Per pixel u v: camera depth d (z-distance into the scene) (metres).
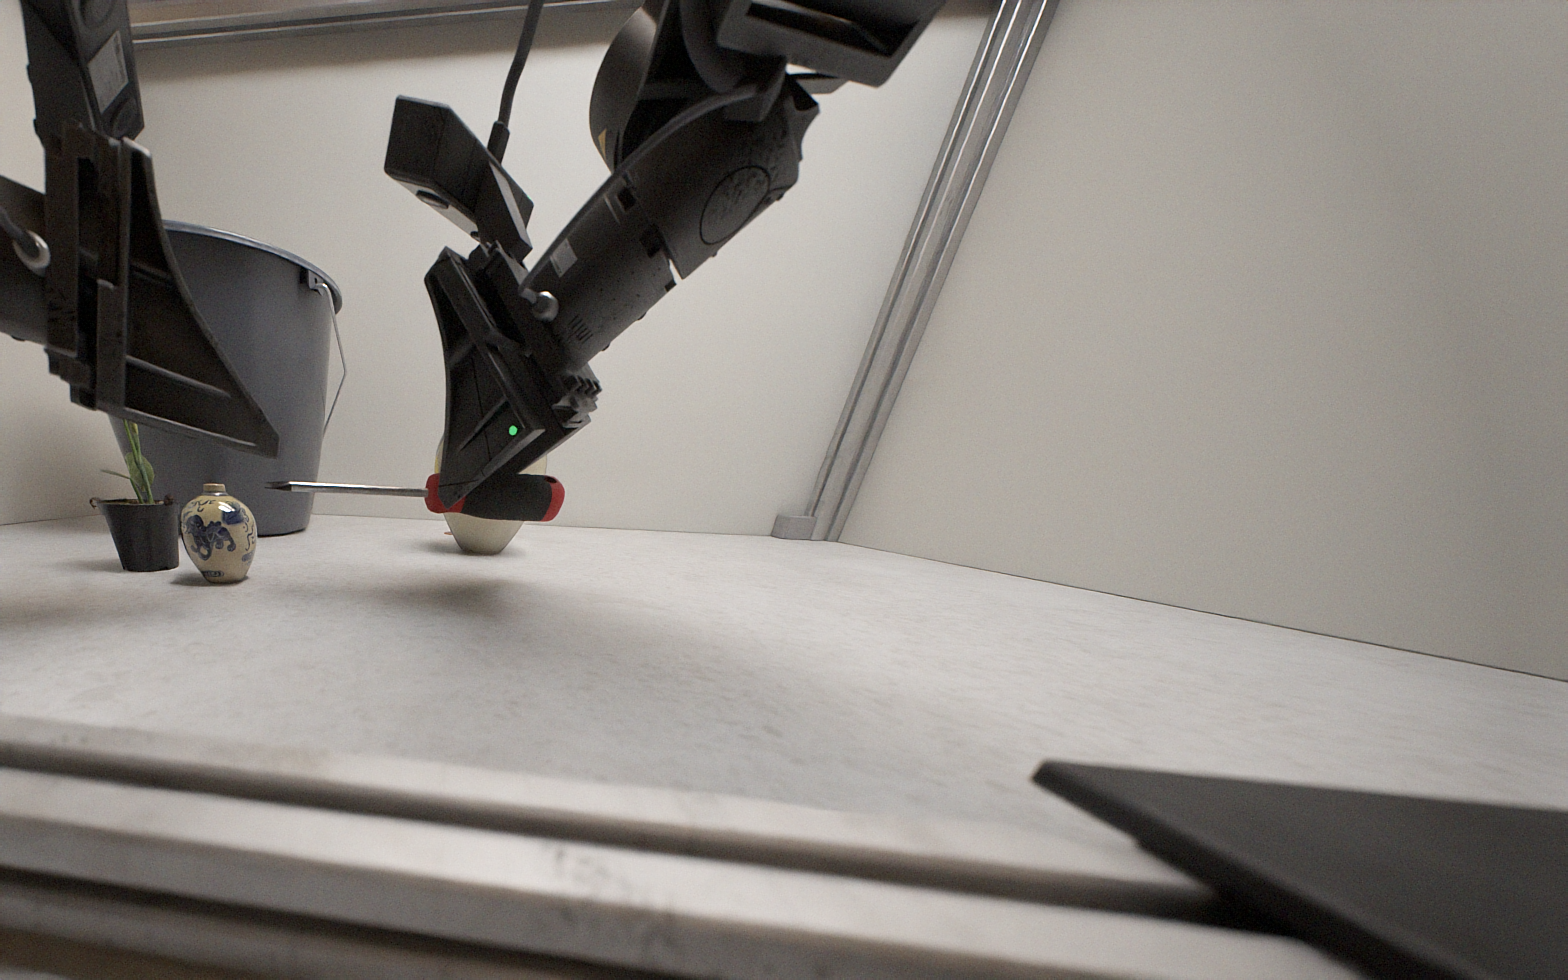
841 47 0.167
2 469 0.591
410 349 0.745
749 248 0.638
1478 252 0.273
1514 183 0.265
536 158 0.633
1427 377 0.284
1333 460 0.313
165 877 0.072
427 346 0.739
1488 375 0.267
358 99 0.636
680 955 0.063
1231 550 0.352
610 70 0.228
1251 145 0.360
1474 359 0.271
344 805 0.084
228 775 0.086
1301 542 0.322
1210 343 0.371
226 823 0.073
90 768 0.090
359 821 0.075
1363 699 0.211
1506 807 0.078
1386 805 0.078
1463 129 0.280
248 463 0.508
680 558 0.525
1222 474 0.359
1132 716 0.187
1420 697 0.215
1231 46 0.374
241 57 0.637
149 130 0.684
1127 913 0.069
